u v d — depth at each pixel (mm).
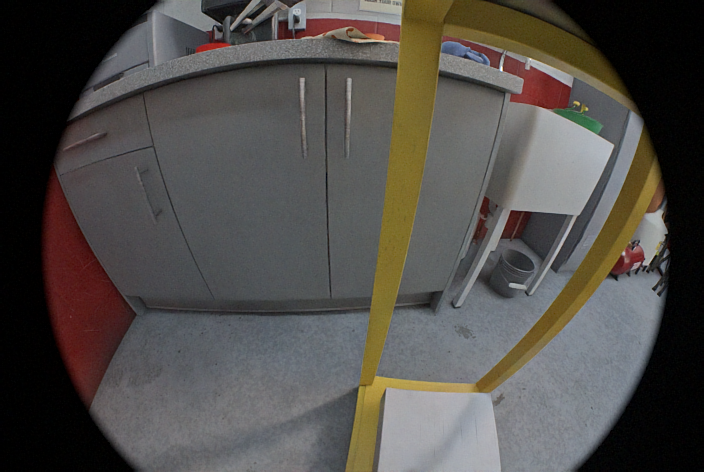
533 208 648
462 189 584
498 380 451
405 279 774
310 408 594
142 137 386
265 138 453
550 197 623
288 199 550
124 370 551
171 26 379
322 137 470
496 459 294
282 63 370
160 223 531
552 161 534
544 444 432
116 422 388
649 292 953
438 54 145
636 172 156
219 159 463
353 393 644
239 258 641
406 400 423
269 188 526
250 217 566
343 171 524
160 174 452
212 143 438
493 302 981
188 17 537
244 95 390
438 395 429
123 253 567
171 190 483
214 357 694
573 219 724
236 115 412
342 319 892
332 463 461
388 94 426
